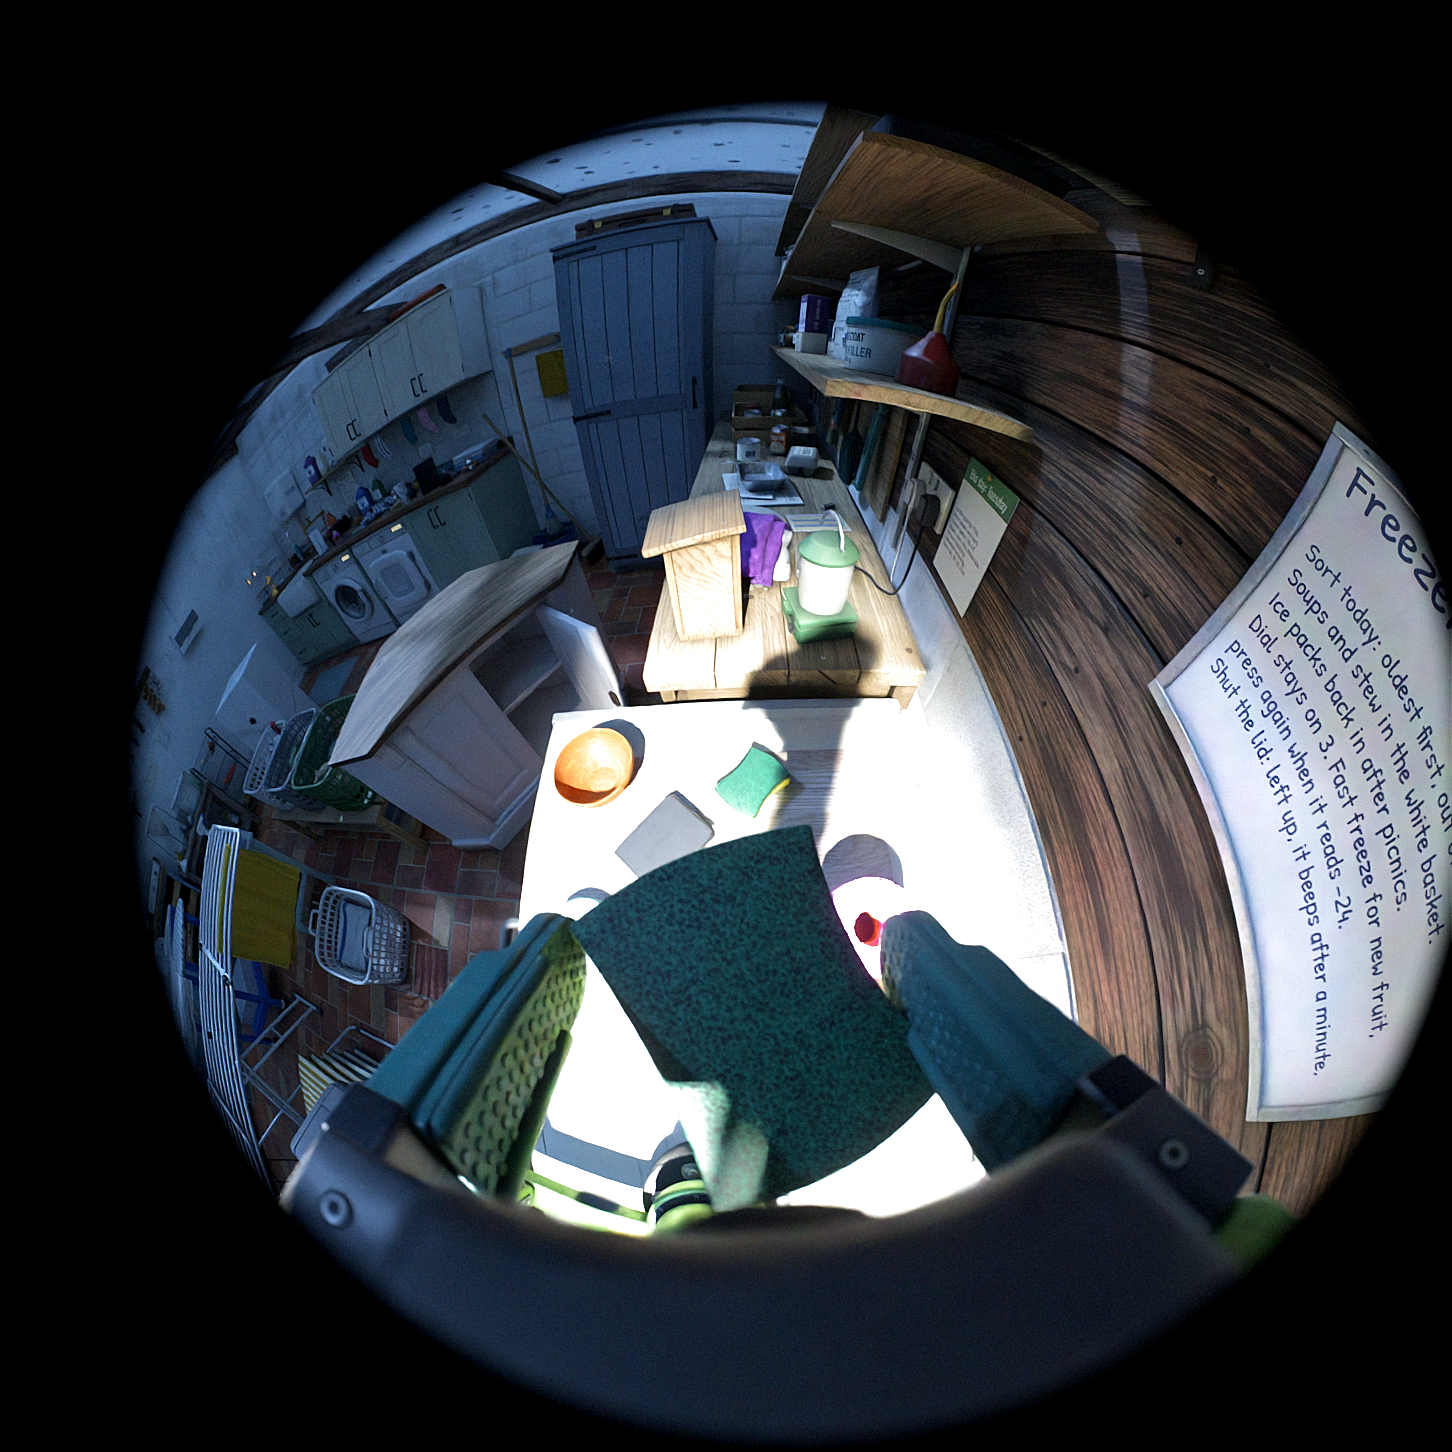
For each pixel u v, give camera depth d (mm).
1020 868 432
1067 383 203
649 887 90
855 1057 76
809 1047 76
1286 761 111
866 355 313
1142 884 246
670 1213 198
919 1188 299
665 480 1600
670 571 497
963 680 556
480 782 1056
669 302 759
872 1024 81
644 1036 71
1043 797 392
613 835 490
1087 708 314
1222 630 150
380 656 737
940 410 266
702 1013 76
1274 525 82
